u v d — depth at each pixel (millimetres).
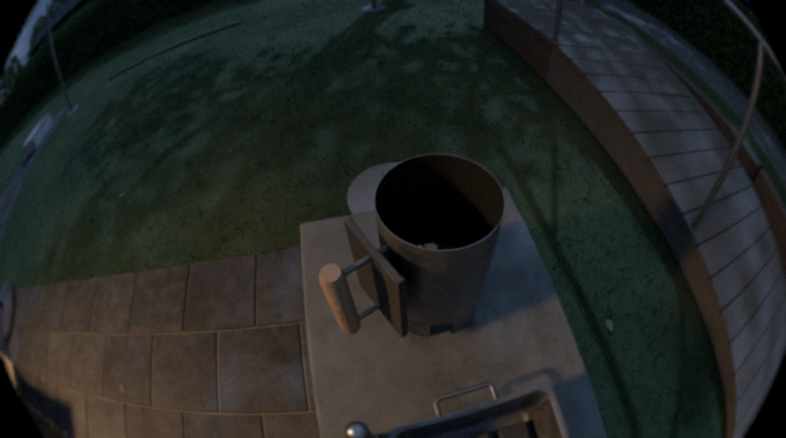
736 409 523
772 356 545
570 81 1711
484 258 433
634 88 1505
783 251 811
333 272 400
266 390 942
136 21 4342
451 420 407
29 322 975
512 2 2243
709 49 2097
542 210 1323
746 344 675
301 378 971
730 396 613
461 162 486
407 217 569
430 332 584
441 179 521
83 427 704
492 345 559
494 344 560
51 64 3833
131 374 927
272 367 993
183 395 906
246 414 890
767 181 975
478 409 404
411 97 1837
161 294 1159
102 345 988
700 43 2199
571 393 482
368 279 494
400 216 555
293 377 973
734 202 1061
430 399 507
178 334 1055
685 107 1454
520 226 713
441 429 444
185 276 1212
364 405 506
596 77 1533
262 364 998
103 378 894
